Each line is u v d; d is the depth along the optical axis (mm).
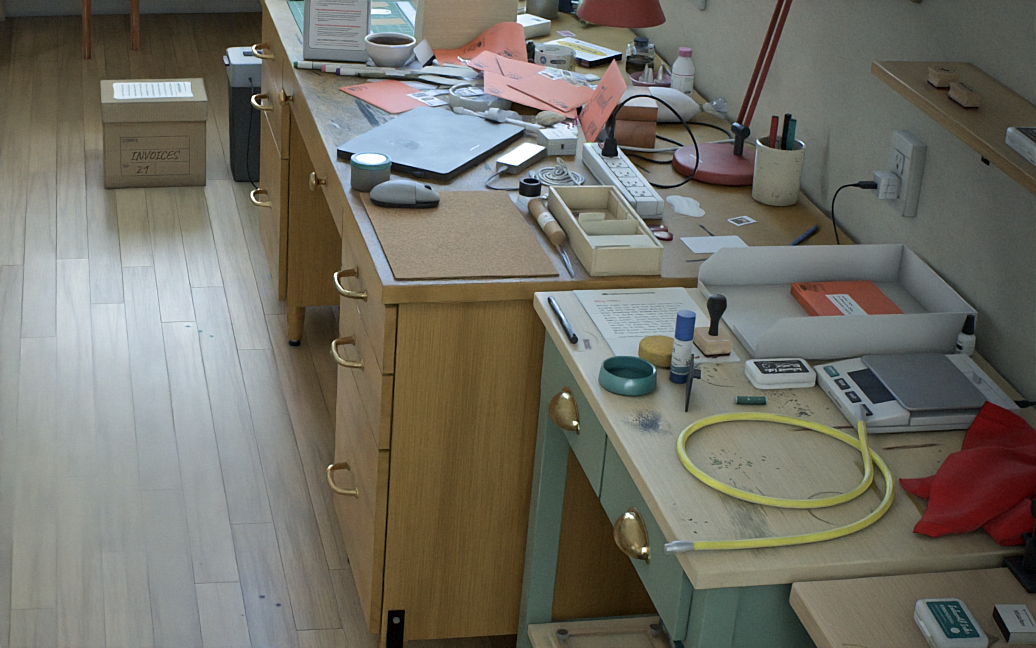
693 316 2330
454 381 2751
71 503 3540
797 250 2645
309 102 3439
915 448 2214
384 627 2935
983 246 2490
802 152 2952
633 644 2763
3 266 4613
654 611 2984
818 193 3082
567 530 2893
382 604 2920
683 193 3031
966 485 2070
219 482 3627
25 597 3234
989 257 2474
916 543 2006
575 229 2766
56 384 4010
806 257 2652
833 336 2425
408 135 3223
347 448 3122
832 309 2541
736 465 2169
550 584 2803
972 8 2484
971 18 2489
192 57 6357
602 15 2894
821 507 2079
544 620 2832
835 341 2429
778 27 3041
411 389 2749
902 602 1894
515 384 2765
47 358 4129
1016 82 2370
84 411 3895
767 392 2351
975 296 2521
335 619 3190
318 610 3216
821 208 3072
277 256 4133
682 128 3352
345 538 3180
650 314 2566
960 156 2548
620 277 2693
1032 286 2354
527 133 3299
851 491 2092
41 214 4948
